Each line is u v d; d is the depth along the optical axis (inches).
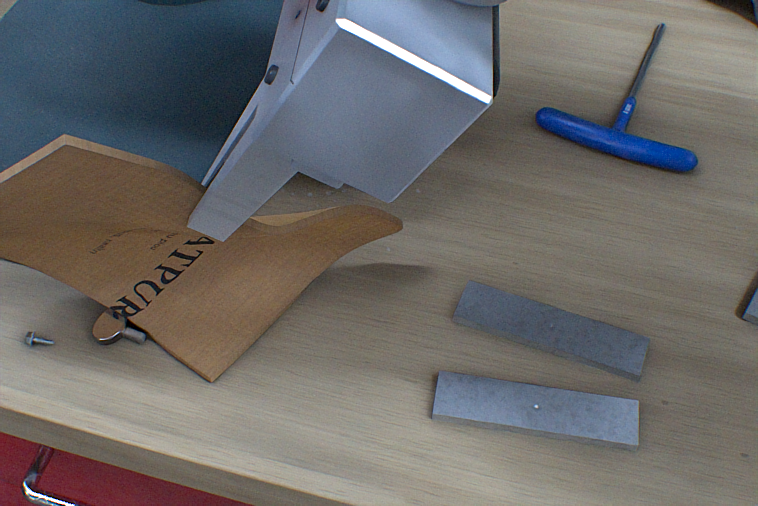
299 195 20.98
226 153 14.07
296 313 18.85
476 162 21.65
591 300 19.03
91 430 17.12
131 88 21.44
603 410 17.09
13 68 22.00
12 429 18.28
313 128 9.72
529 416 17.02
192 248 18.41
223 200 13.87
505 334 18.32
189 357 17.95
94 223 15.50
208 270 18.73
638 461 16.65
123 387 17.71
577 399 17.25
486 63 9.48
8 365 18.03
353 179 10.32
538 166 21.56
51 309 18.92
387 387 17.71
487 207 20.72
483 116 22.69
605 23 25.20
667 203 20.80
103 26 23.04
